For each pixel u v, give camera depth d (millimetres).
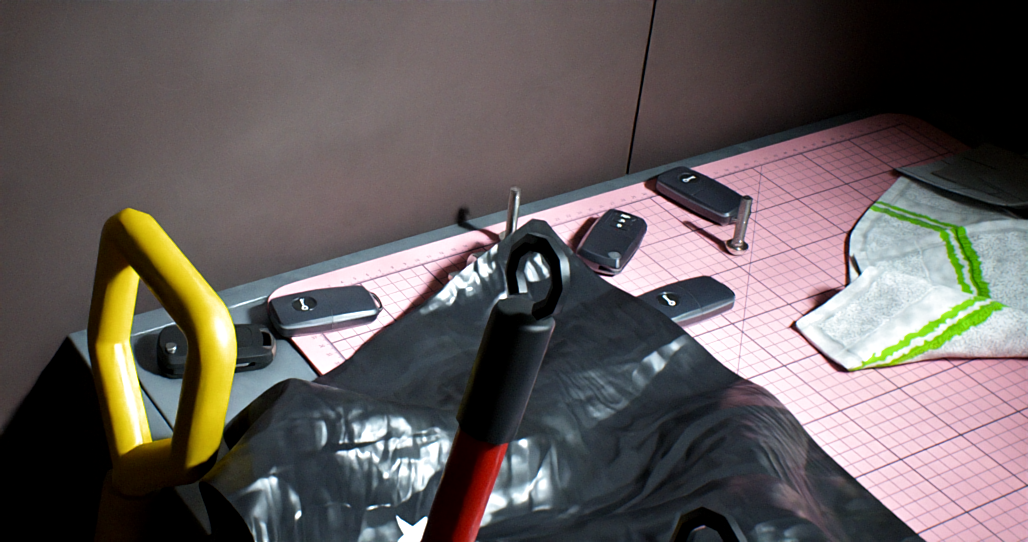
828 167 1268
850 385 1037
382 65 1066
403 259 1130
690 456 934
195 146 1021
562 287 623
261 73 1019
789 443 958
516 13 1105
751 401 985
